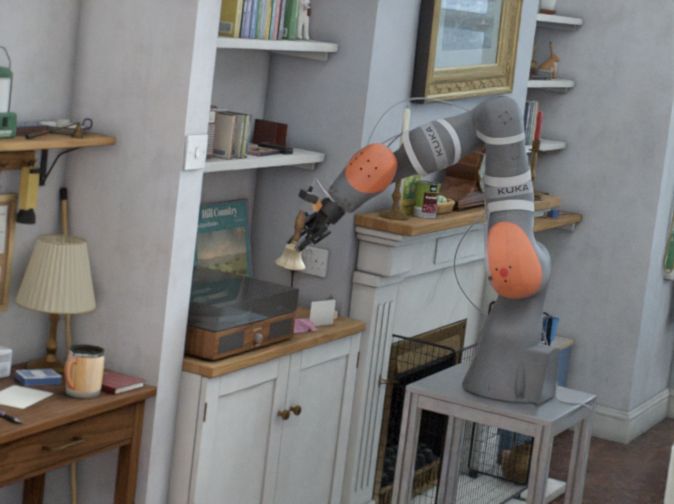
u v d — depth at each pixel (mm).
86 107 3932
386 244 4693
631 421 6640
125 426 3770
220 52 4537
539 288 4271
